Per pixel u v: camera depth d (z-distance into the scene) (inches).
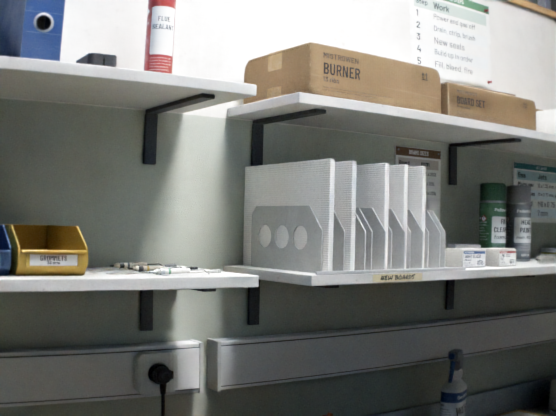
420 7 69.16
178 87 44.61
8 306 47.91
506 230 72.25
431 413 68.90
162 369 50.76
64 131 50.20
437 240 55.98
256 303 58.48
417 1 68.96
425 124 58.32
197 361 54.21
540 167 79.39
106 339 51.90
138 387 50.82
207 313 56.50
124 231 52.76
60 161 50.06
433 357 67.87
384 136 66.45
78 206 50.82
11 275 40.05
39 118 49.16
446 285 70.72
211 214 56.72
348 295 64.13
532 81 79.10
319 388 62.44
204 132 56.37
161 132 54.37
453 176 70.92
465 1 72.79
